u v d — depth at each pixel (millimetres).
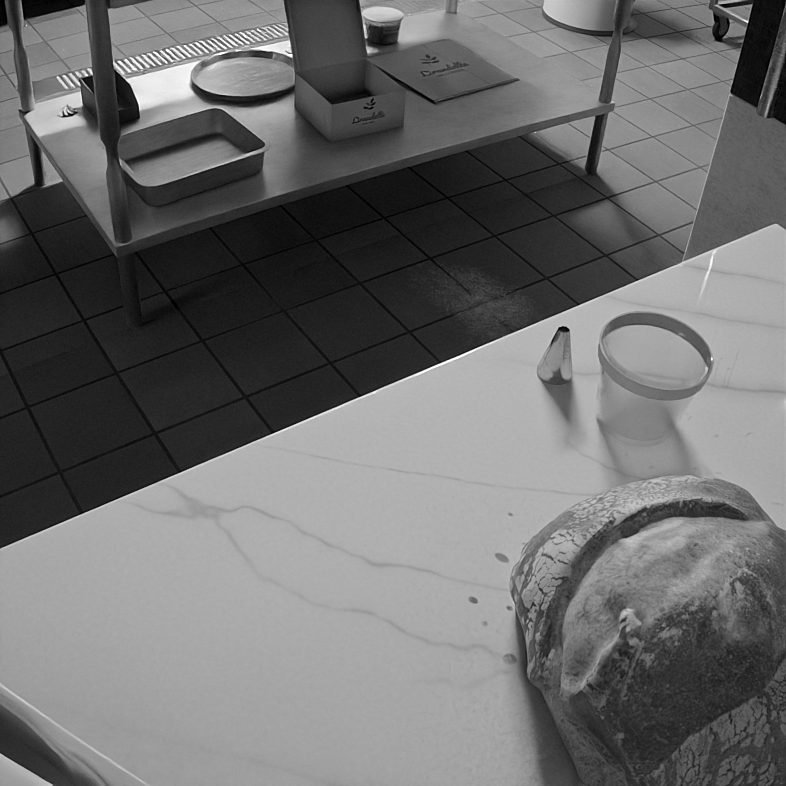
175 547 542
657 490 484
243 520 560
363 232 2358
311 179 2098
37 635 491
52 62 3022
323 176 2110
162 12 3362
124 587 519
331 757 455
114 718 460
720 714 397
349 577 536
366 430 619
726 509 476
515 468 603
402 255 2297
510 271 2278
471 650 505
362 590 530
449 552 553
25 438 1794
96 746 448
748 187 1010
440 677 492
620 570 443
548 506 582
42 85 2887
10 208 2367
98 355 1978
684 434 634
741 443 631
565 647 442
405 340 2071
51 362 1954
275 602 520
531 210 2482
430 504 578
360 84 2400
